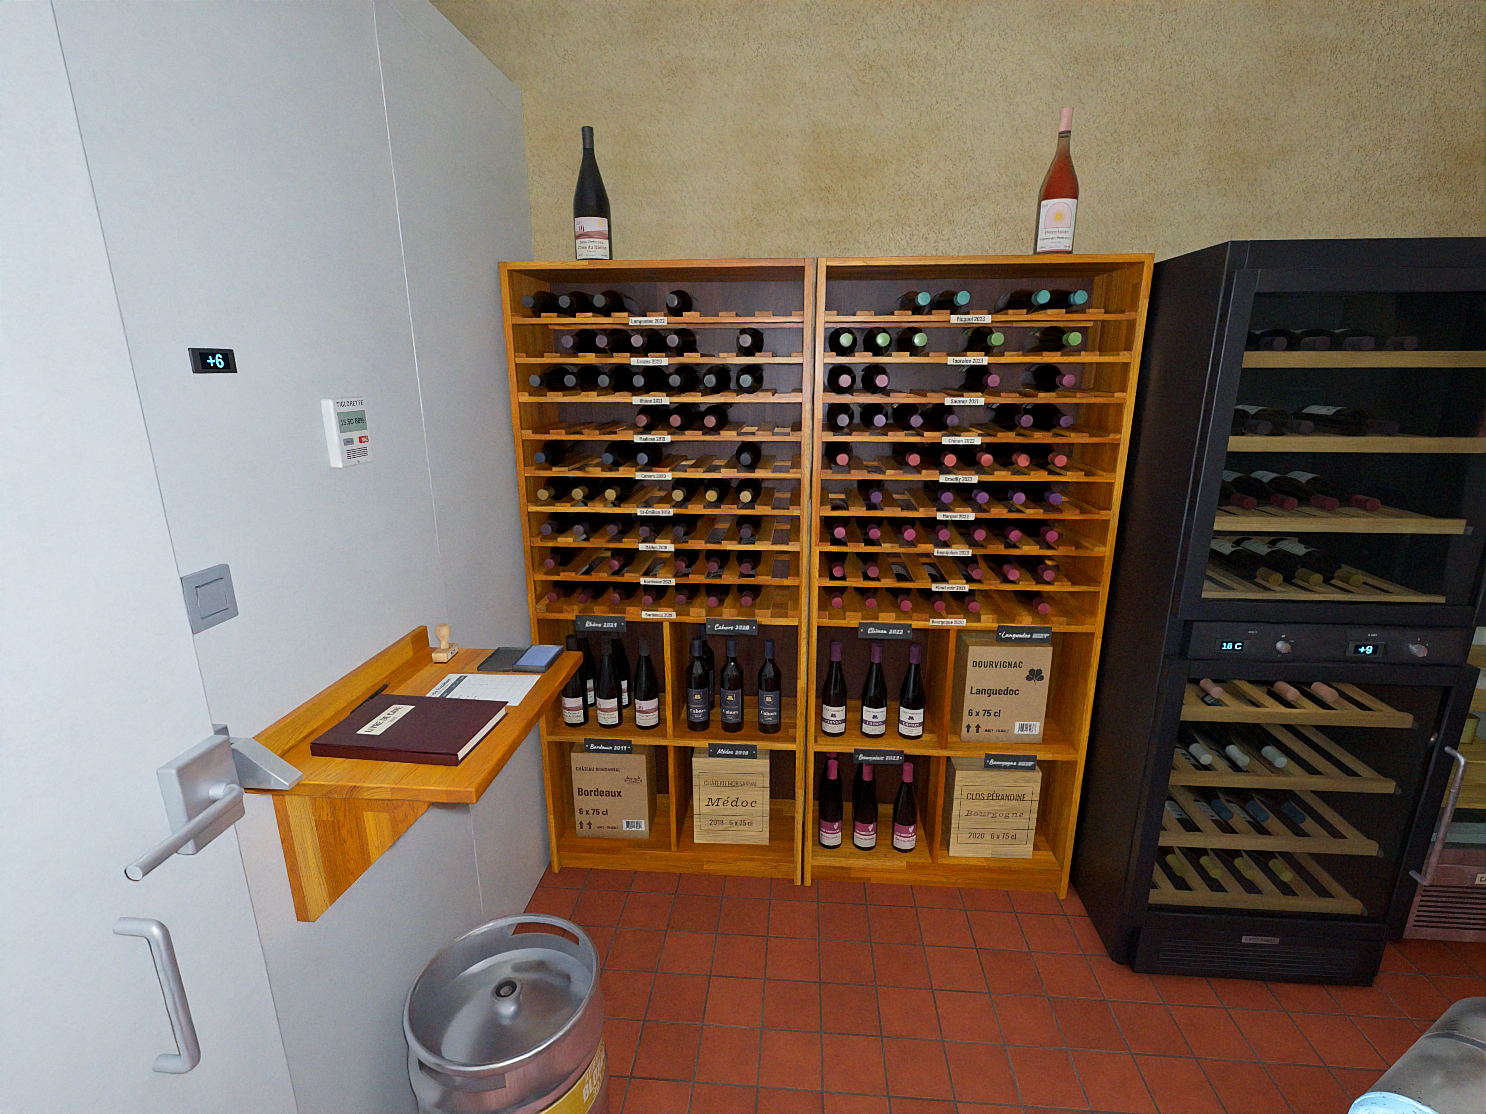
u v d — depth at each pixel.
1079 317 1.775
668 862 2.325
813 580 2.004
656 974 1.942
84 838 0.760
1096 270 1.881
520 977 1.529
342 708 1.256
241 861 0.976
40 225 0.705
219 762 0.903
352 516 1.306
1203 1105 1.595
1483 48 1.835
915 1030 1.777
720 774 2.255
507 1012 1.436
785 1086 1.639
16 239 0.684
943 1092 1.625
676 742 2.173
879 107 1.975
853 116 1.985
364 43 1.315
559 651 1.487
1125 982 1.914
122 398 0.793
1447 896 1.862
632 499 2.056
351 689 1.280
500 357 1.926
